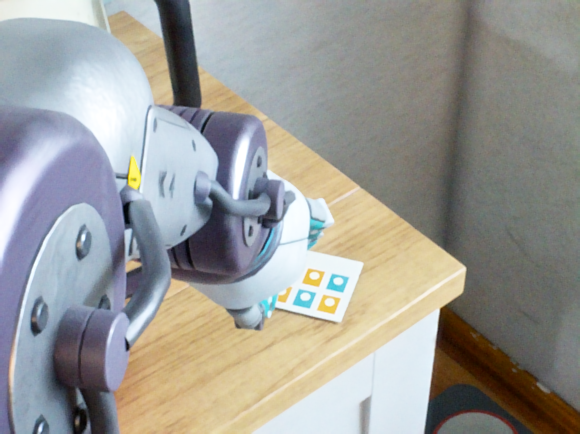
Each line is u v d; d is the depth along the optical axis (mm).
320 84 1413
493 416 1755
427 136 1642
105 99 260
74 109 248
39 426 195
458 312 1906
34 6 740
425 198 1730
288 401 766
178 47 801
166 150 336
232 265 420
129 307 216
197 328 791
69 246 203
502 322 1815
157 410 737
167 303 809
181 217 365
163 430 725
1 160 181
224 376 759
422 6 1468
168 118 359
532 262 1683
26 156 185
